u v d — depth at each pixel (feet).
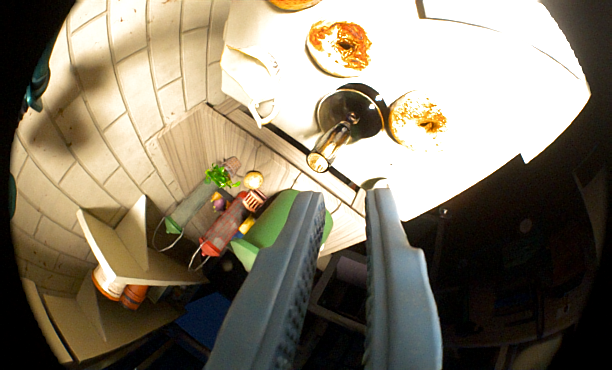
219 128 1.382
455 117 0.524
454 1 0.231
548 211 1.756
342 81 0.771
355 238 1.511
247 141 1.326
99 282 0.634
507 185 2.486
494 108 0.442
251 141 1.337
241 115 1.538
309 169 1.518
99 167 0.710
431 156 0.790
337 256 3.525
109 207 0.944
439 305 3.954
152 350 2.538
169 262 2.186
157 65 0.741
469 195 3.323
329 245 1.865
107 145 0.711
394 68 0.605
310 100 0.935
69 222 0.504
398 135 0.722
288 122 1.127
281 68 0.859
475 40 0.316
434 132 0.621
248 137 1.344
